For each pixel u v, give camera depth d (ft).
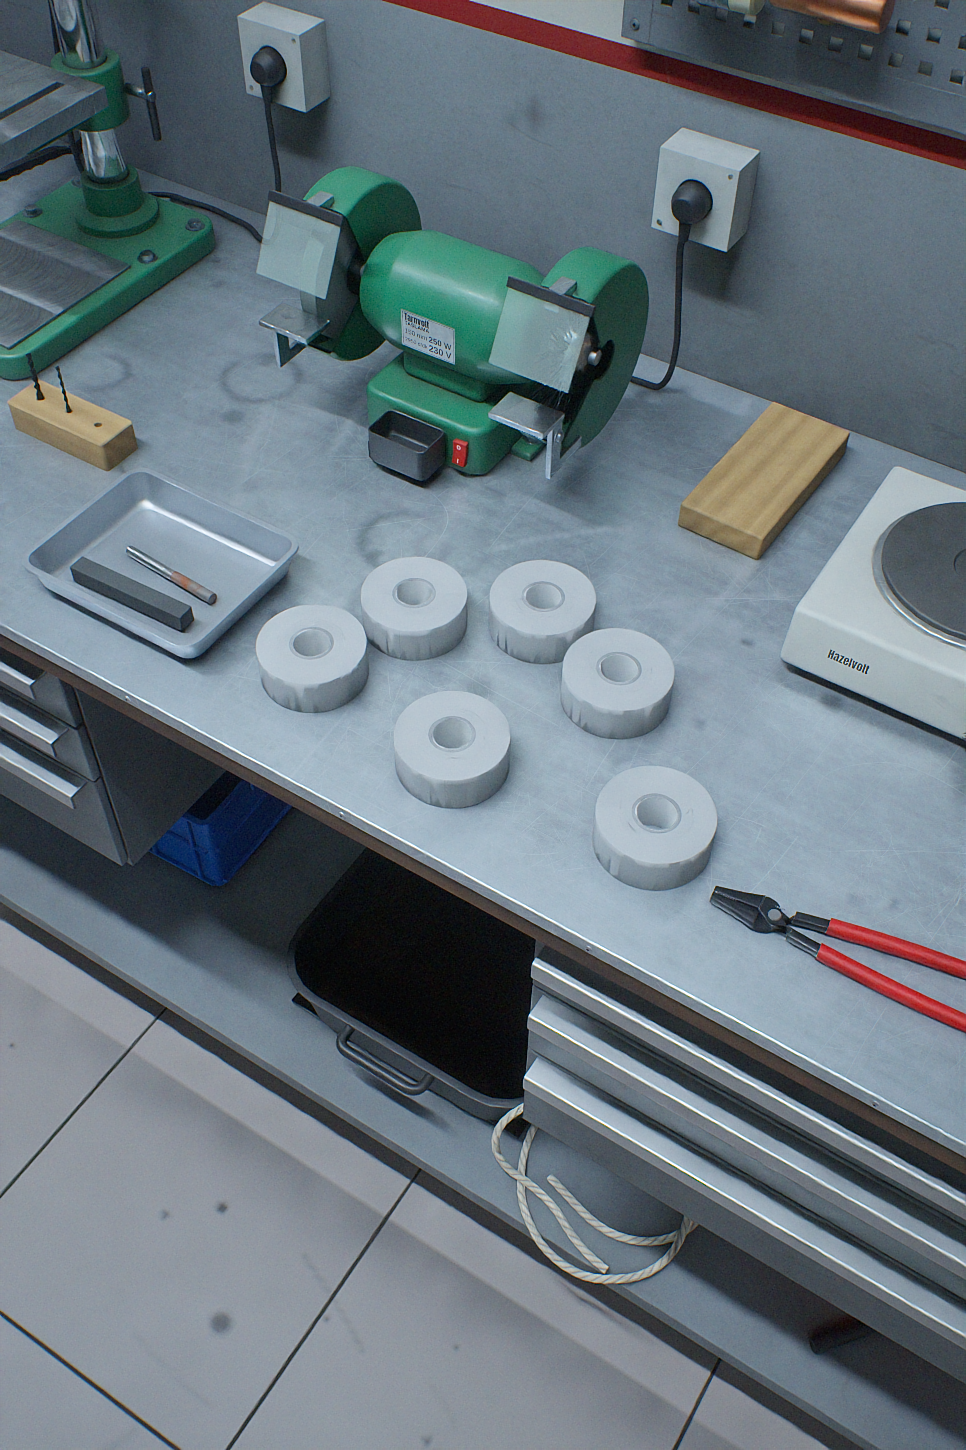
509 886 3.562
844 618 3.884
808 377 4.781
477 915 6.260
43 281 5.132
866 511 4.184
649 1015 3.637
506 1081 5.737
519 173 4.882
